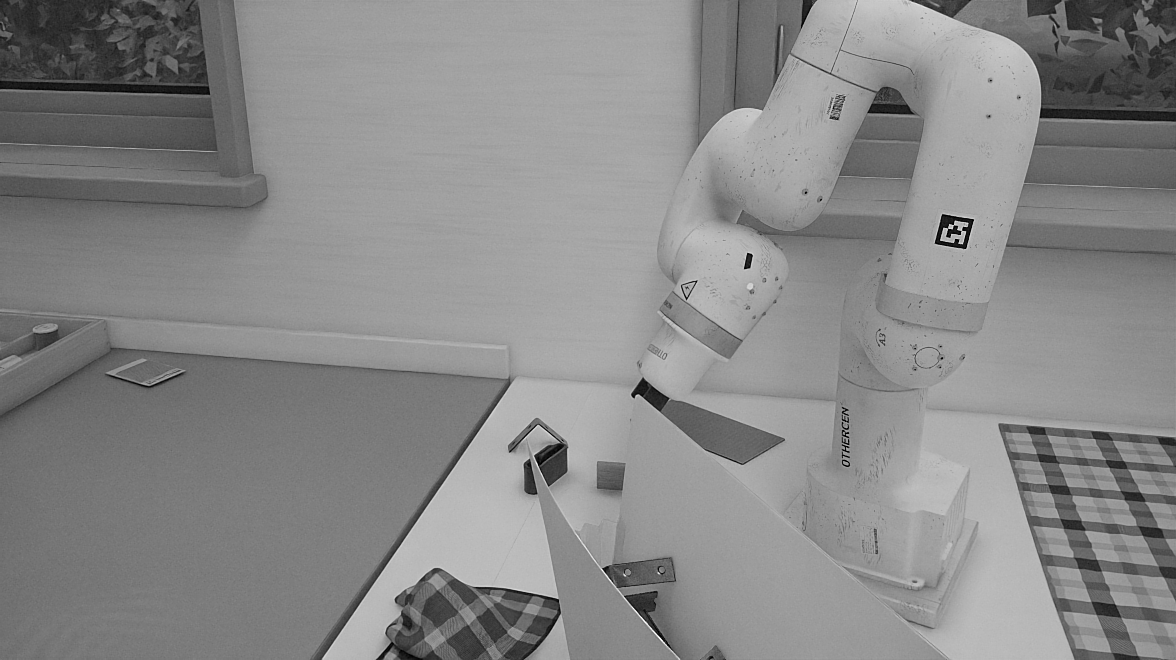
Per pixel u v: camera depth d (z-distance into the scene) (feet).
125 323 5.023
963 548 3.305
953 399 4.374
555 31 4.189
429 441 4.143
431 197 4.541
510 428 4.248
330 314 4.842
